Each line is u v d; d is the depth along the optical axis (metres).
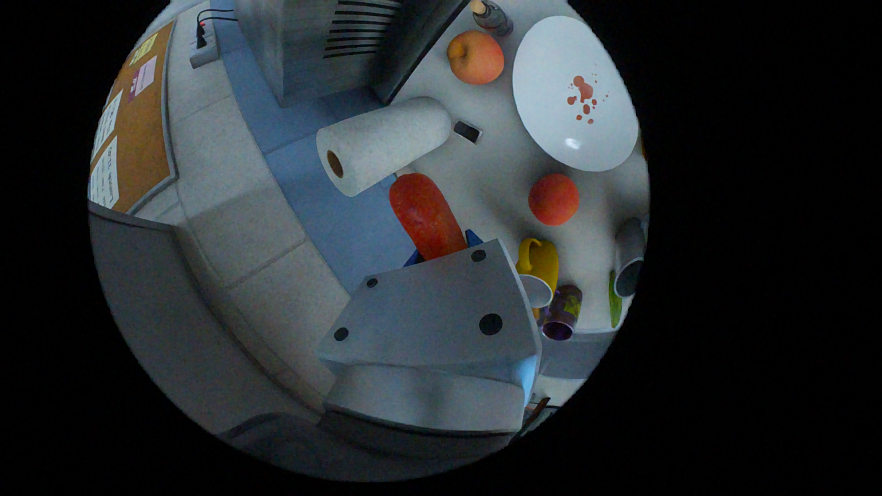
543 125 0.174
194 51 0.263
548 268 0.194
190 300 0.191
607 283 0.130
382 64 0.334
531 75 0.152
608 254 0.131
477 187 0.333
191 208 0.265
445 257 0.076
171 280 0.170
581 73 0.091
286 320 0.290
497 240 0.064
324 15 0.161
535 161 0.216
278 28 0.154
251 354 0.244
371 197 0.413
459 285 0.055
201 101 0.302
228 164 0.311
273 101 0.373
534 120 0.180
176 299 0.159
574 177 0.169
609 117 0.082
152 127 0.228
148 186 0.215
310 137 0.390
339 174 0.270
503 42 0.159
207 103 0.308
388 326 0.054
